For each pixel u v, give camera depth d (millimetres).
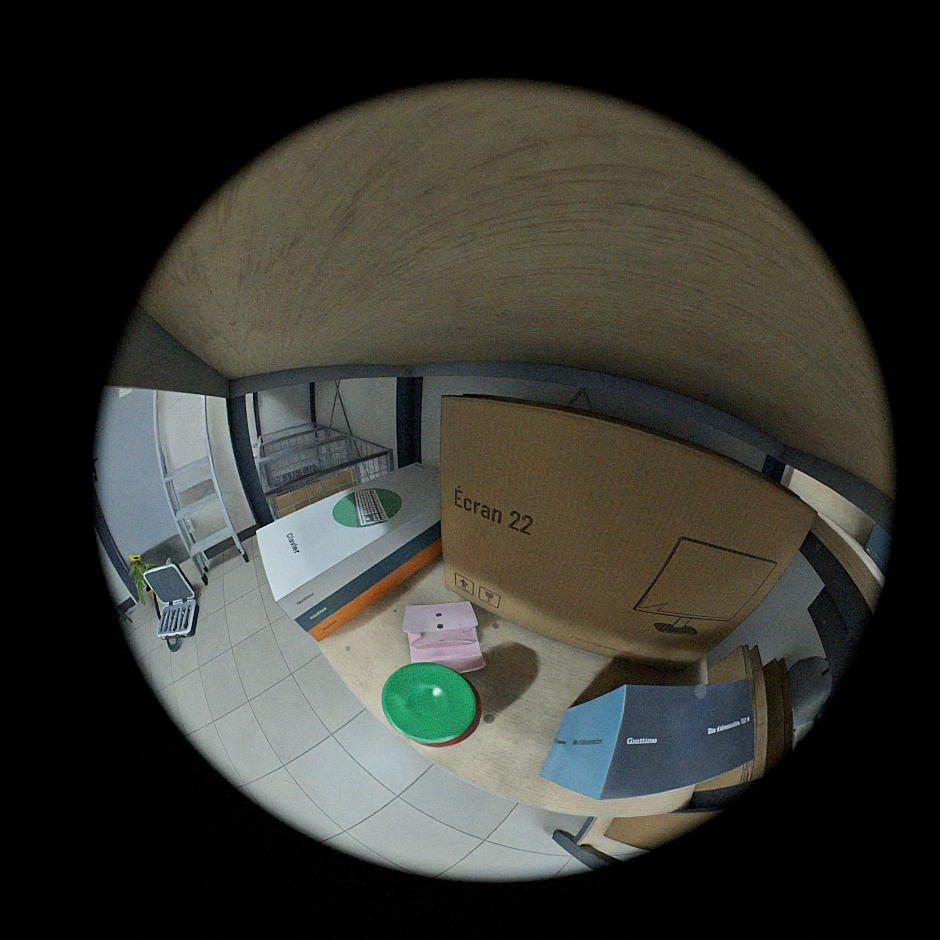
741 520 108
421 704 89
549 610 261
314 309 71
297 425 1068
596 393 337
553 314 110
